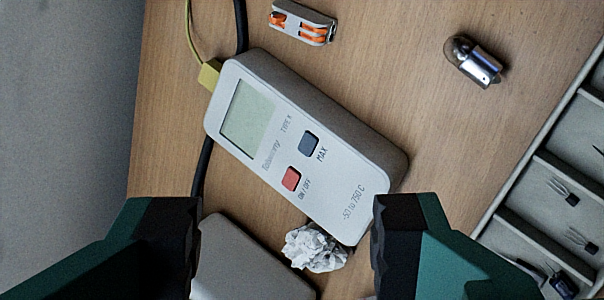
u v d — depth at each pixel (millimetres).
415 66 289
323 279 350
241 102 314
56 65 345
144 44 372
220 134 326
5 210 351
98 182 415
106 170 418
